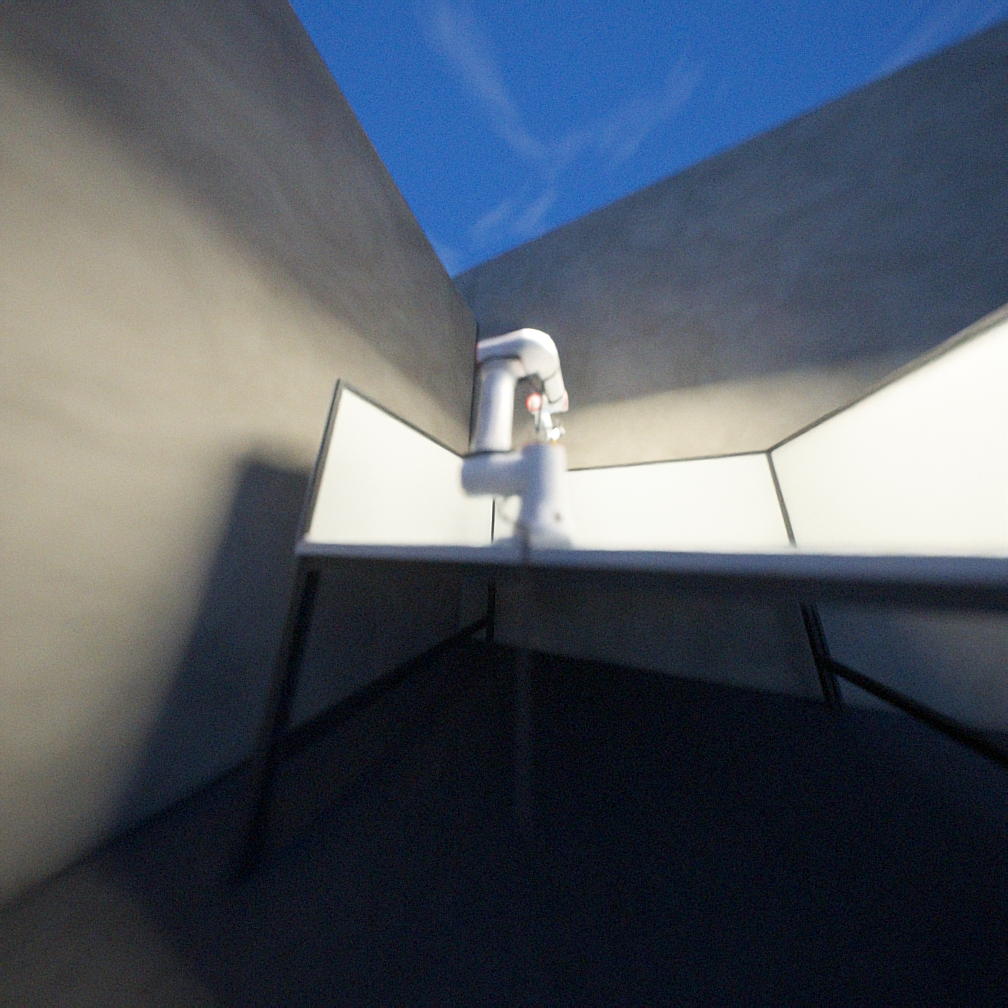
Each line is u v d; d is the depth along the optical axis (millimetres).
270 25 1005
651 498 1552
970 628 1028
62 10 590
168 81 738
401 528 1044
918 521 758
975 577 260
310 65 1148
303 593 648
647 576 376
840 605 296
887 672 1078
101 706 569
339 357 1171
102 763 565
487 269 2834
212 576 744
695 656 1325
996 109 1440
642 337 1907
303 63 1118
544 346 695
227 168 847
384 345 1431
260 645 832
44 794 507
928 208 1441
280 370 946
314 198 1118
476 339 2604
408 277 1671
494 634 1753
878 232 1504
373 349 1357
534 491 507
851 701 1094
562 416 1992
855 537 951
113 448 608
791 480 1246
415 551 531
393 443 1037
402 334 1575
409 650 1431
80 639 553
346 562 624
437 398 1872
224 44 865
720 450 1523
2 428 497
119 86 657
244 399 842
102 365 603
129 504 623
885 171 1573
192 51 790
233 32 891
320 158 1159
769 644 1233
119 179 646
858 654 1120
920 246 1410
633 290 2043
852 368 1386
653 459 1654
